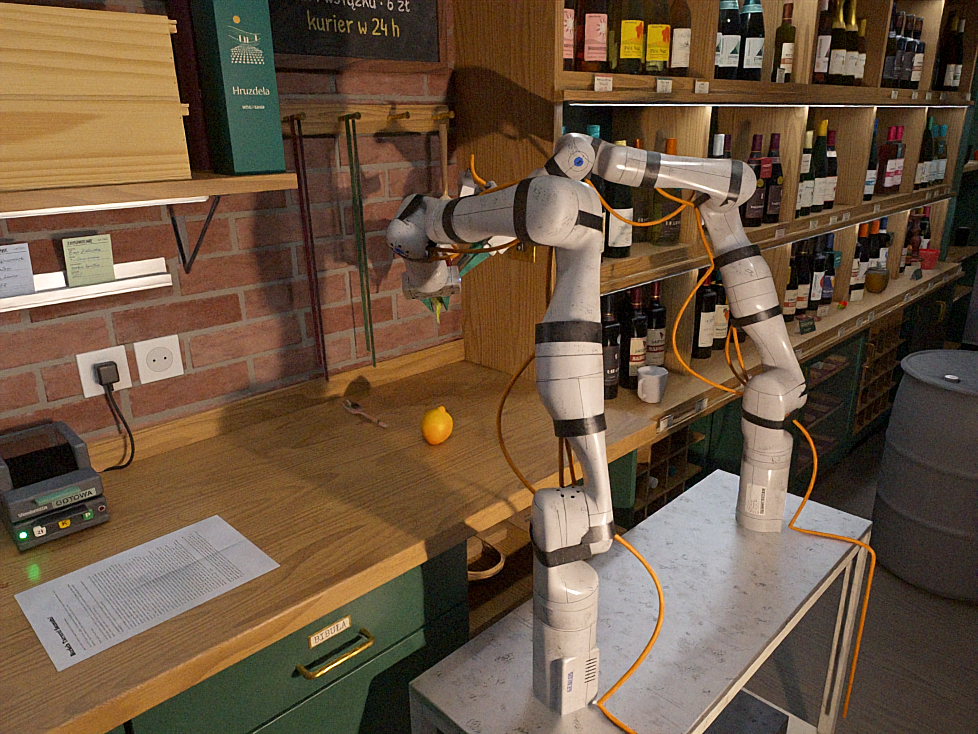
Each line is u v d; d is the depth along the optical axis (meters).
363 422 1.547
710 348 2.343
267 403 1.557
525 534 1.621
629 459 1.579
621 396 2.044
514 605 1.392
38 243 1.201
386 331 1.755
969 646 2.123
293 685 1.018
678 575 1.309
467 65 1.687
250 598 0.975
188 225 1.366
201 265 1.399
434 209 1.093
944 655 2.089
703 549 1.387
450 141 1.763
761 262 1.373
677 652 1.120
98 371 1.287
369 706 1.137
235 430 1.518
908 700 1.931
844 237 2.954
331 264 1.605
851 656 2.092
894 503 2.383
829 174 2.736
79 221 1.235
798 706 1.918
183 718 0.905
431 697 1.041
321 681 1.054
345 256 1.626
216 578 1.018
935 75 3.284
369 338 1.724
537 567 0.961
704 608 1.220
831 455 3.024
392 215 1.690
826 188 2.754
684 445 2.122
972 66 3.523
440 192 1.778
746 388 1.393
